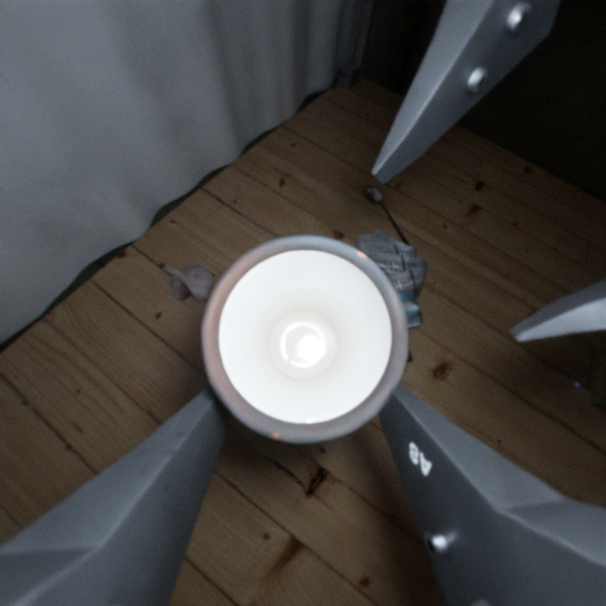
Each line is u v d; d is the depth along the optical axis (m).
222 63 0.327
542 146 1.035
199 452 0.066
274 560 0.244
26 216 0.255
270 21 0.350
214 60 0.313
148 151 0.321
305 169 0.455
